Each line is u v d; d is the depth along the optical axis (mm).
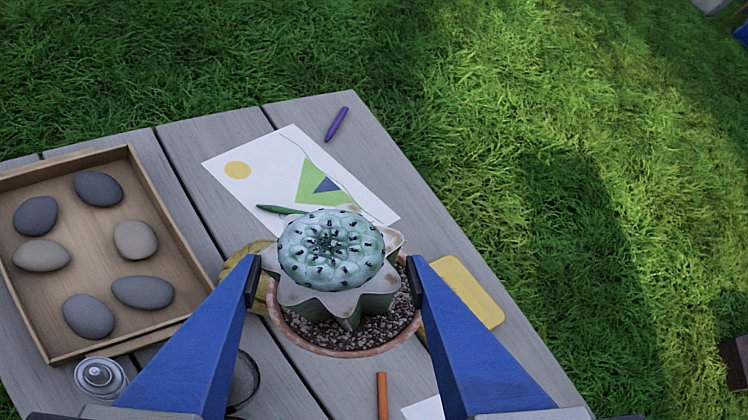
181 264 620
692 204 2084
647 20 2986
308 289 203
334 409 587
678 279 1840
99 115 1476
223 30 1807
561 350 1521
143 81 1581
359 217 193
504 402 121
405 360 647
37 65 1480
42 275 555
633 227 1913
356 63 1885
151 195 632
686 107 2502
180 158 698
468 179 1767
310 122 795
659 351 1667
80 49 1582
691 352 1697
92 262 584
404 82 1917
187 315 557
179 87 1596
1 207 576
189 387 123
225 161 716
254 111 775
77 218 605
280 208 694
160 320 576
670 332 1671
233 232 668
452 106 1909
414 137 1797
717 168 2308
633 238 1857
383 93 1841
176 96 1583
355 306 204
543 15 2554
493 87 2012
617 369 1545
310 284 185
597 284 1729
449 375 138
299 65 1819
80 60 1524
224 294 176
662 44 2852
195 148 713
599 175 1992
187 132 722
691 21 3298
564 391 687
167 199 662
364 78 1883
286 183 728
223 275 594
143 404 114
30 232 563
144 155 683
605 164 2016
